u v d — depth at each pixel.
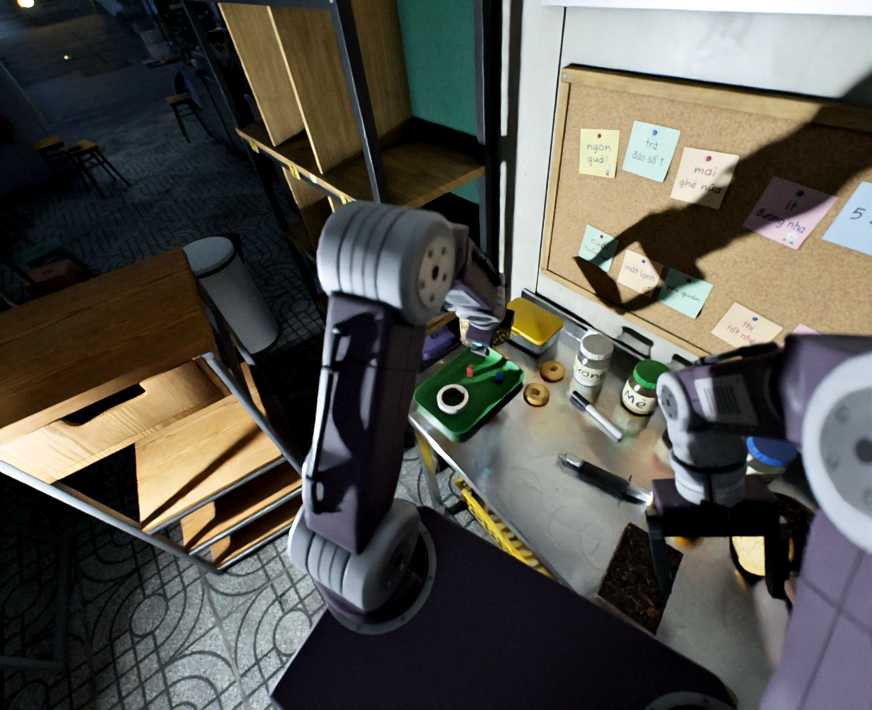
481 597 0.460
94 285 1.105
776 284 0.598
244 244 3.140
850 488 0.178
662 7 0.526
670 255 0.704
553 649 0.421
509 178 0.923
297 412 1.969
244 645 1.339
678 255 0.693
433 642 0.437
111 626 1.424
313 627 0.460
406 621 0.452
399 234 0.276
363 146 0.715
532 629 0.435
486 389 0.937
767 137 0.516
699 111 0.558
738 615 0.605
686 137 0.588
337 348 0.312
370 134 0.693
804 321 0.595
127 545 1.617
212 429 1.364
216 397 1.006
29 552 1.645
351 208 0.302
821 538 0.207
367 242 0.284
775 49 0.476
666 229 0.685
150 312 0.990
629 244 0.756
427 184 0.870
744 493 0.420
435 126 0.986
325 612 0.468
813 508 0.691
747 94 0.505
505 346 1.025
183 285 1.054
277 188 3.778
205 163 4.451
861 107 0.442
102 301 1.047
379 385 0.309
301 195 1.259
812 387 0.224
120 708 1.263
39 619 1.468
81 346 0.931
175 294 1.030
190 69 3.801
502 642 0.430
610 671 0.404
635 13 0.566
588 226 0.806
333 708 0.410
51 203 4.184
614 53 0.614
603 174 0.718
